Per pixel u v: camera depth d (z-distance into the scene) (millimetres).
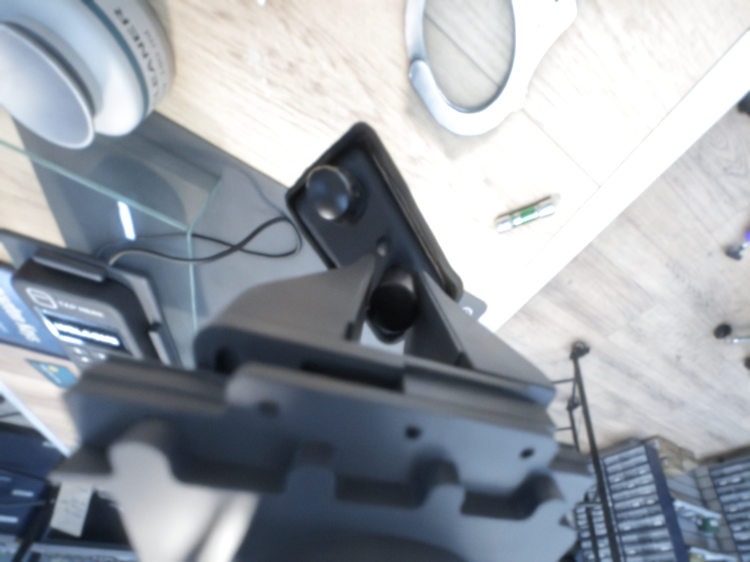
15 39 162
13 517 2354
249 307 54
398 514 52
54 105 184
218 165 288
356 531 54
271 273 381
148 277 289
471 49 225
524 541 62
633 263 1222
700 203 1037
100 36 183
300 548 52
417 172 290
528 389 65
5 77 174
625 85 238
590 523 1653
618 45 221
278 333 50
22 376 586
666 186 999
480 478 57
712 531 2415
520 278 380
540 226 328
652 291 1325
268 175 296
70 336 307
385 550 53
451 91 244
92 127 190
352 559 50
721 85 237
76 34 178
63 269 265
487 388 62
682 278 1270
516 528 59
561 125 259
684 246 1159
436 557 56
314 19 216
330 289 73
